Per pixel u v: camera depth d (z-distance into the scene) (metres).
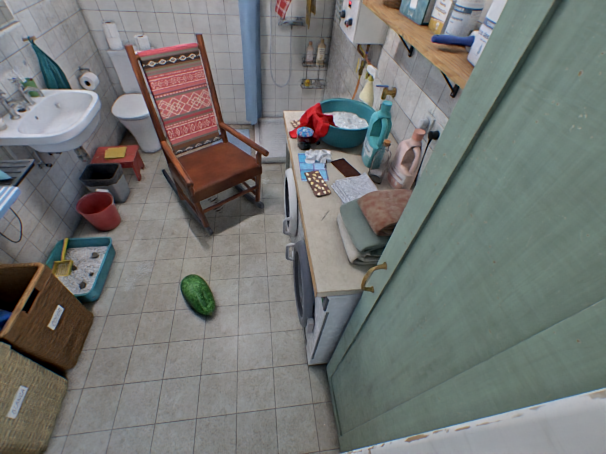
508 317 0.379
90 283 1.808
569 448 0.054
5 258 1.553
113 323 1.700
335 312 1.065
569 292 0.301
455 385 0.483
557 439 0.056
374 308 0.849
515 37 0.338
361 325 0.953
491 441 0.073
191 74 1.857
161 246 2.092
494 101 0.374
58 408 1.395
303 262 1.290
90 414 1.399
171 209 2.344
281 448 1.353
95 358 1.568
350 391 1.155
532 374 0.340
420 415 0.602
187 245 2.111
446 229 0.497
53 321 1.365
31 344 1.243
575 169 0.289
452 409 0.494
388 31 1.573
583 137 0.280
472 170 0.429
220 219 2.300
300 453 1.344
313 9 2.248
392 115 1.579
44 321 1.316
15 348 1.209
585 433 0.051
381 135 1.234
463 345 0.469
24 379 1.197
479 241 0.422
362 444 1.009
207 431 1.380
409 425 0.653
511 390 0.371
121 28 2.491
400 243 0.650
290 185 1.655
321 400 1.494
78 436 1.341
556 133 0.305
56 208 1.959
